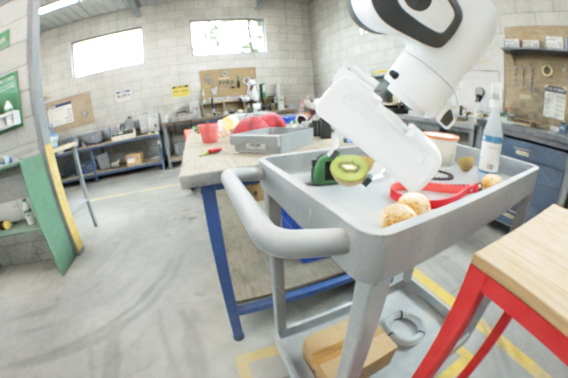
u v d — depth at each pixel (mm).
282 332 798
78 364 759
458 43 193
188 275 1446
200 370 833
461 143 2244
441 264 1310
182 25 3994
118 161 4037
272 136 763
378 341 659
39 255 1507
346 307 906
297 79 5128
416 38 204
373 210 401
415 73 236
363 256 244
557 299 128
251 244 1382
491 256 220
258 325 1068
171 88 4387
